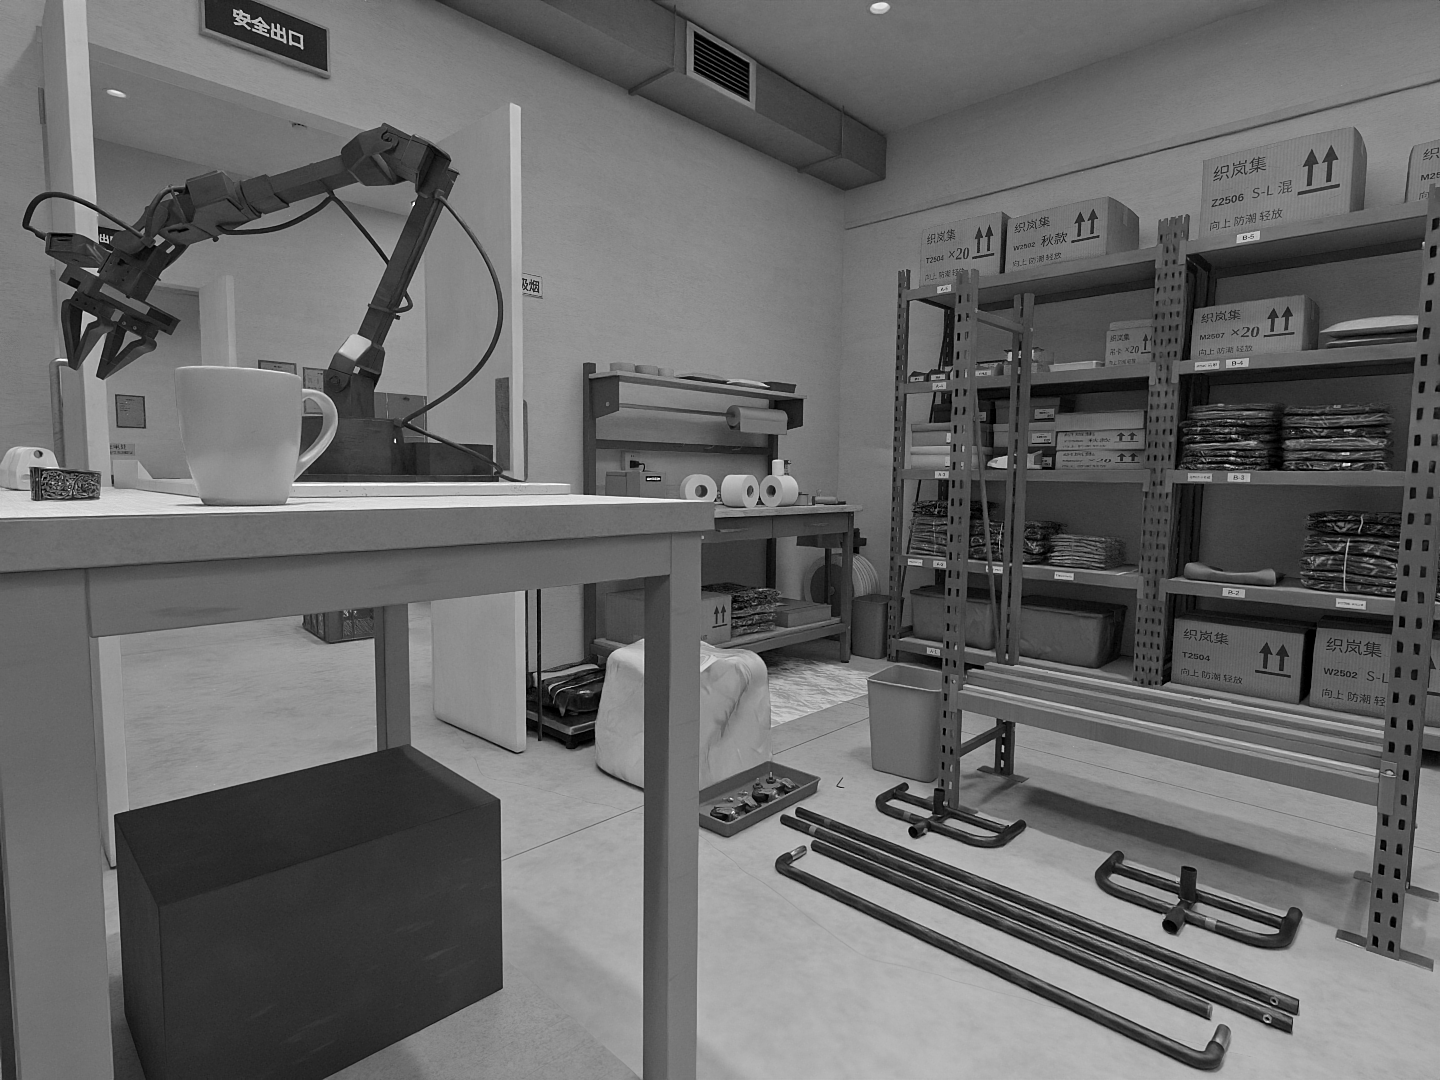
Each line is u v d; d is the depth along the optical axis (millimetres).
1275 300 2877
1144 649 3130
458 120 2882
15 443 2065
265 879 848
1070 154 3721
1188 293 3367
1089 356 3708
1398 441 2954
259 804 1022
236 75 2370
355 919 920
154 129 4459
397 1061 937
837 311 4641
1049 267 3311
